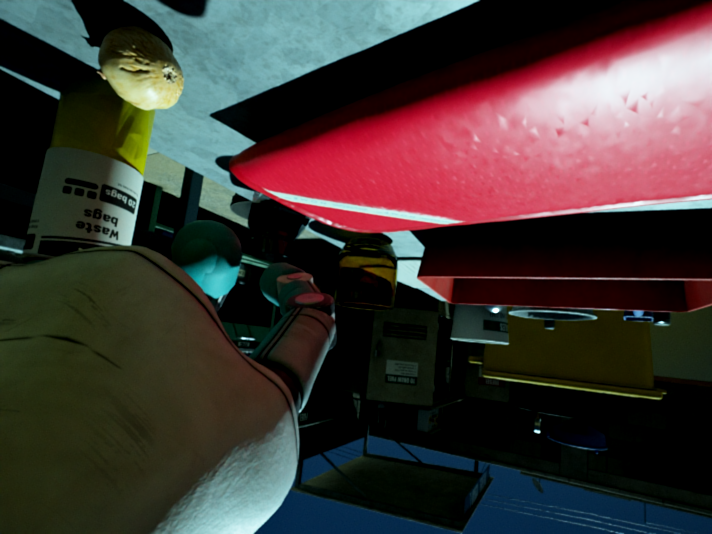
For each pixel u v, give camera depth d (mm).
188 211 1660
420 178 220
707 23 117
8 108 1477
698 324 1718
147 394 55
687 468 4319
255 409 69
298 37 170
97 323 57
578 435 2267
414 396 4071
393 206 267
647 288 506
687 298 476
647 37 124
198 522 55
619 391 1206
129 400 53
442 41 164
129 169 219
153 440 52
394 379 4089
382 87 197
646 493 4444
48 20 175
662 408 4512
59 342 53
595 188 211
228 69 196
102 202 206
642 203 228
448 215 274
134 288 64
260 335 2879
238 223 2739
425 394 4077
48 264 66
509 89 151
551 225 371
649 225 345
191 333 67
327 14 156
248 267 3036
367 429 6011
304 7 154
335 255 3447
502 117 164
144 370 57
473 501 4101
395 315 4190
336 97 209
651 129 158
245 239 3196
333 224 321
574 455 4831
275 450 73
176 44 182
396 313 4193
